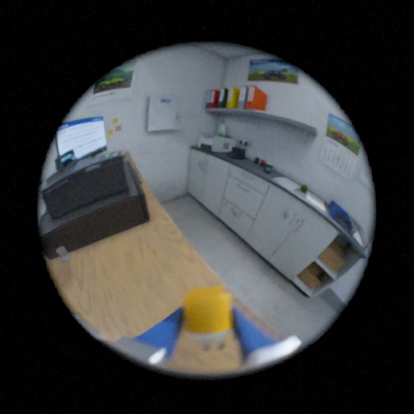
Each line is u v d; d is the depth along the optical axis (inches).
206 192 67.75
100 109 23.90
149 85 30.12
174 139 57.28
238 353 3.97
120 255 9.23
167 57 21.16
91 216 7.99
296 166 40.66
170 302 7.07
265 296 36.57
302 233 31.72
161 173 64.63
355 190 20.11
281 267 41.29
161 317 5.96
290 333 20.98
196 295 3.05
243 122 52.12
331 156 25.70
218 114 61.69
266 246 45.72
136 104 33.66
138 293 7.02
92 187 7.91
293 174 43.09
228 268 46.77
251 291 38.67
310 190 38.61
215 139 52.10
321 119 22.09
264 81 30.41
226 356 3.82
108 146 37.48
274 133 42.52
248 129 51.92
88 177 7.18
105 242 9.80
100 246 9.24
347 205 24.80
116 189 9.89
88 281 5.96
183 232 59.72
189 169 74.32
